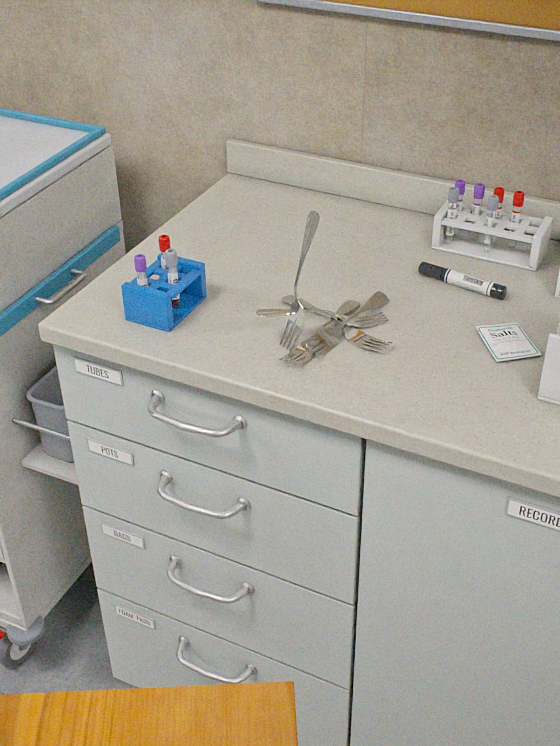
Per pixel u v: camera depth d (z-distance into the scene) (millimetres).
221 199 1637
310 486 1292
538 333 1303
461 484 1170
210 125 1703
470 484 1164
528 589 1213
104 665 1965
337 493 1276
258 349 1280
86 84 1778
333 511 1299
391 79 1506
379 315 1343
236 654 1589
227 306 1366
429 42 1447
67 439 1606
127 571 1602
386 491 1233
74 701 984
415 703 1443
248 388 1218
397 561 1294
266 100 1626
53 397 1702
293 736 949
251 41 1579
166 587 1576
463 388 1207
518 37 1385
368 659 1437
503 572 1217
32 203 1551
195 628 1606
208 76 1651
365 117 1560
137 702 983
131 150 1813
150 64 1691
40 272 1615
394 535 1270
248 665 1585
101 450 1453
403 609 1341
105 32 1698
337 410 1175
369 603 1367
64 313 1356
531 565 1189
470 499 1177
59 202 1615
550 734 1343
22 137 1684
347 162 1607
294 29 1534
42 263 1614
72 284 1629
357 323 1317
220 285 1412
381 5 1437
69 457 1677
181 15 1612
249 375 1234
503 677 1323
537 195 1500
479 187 1449
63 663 1970
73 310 1362
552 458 1100
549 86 1403
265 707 976
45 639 2018
